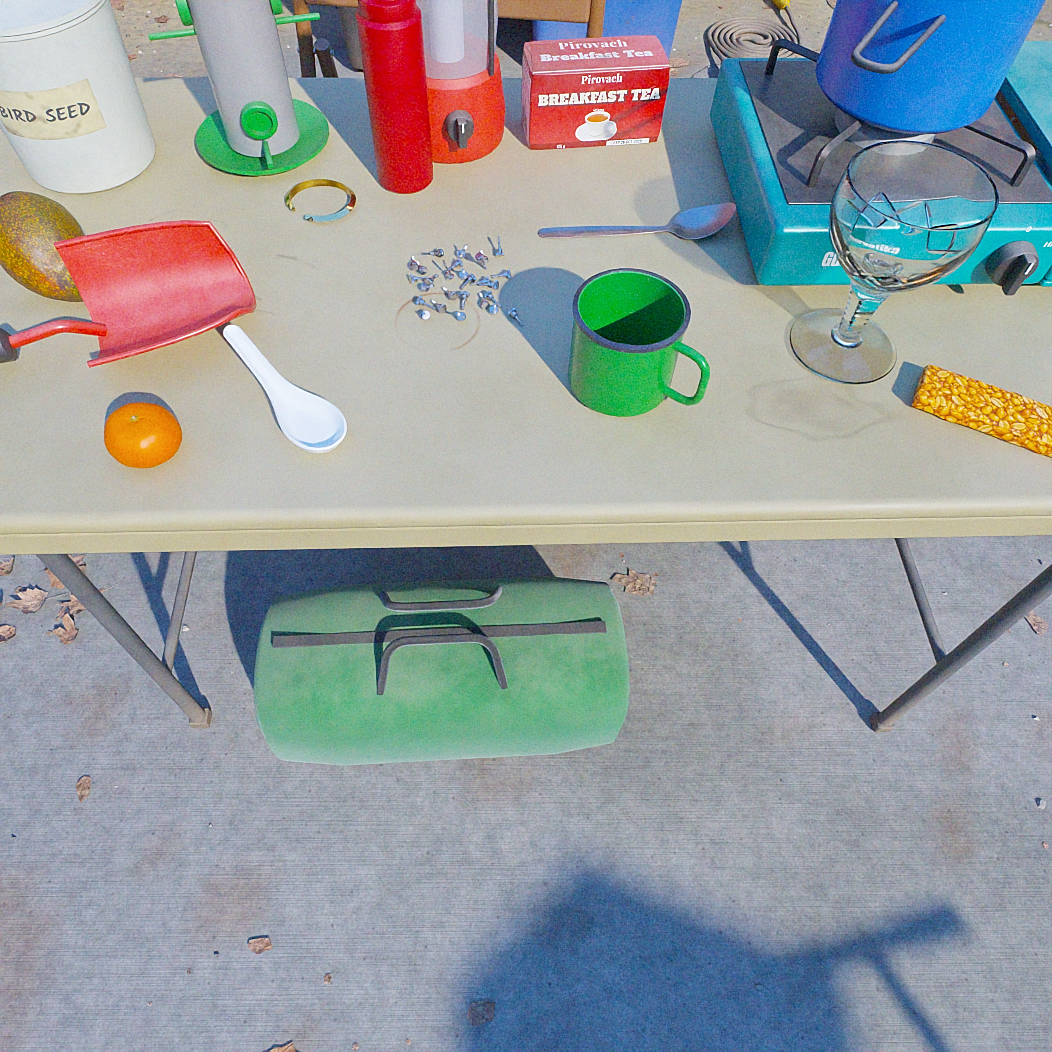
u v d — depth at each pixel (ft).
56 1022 3.364
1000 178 2.274
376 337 2.242
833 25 2.182
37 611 4.379
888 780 3.975
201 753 3.981
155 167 2.641
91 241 2.117
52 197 2.547
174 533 1.980
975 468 2.035
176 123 2.778
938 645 3.549
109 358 2.018
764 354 2.236
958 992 3.488
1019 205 2.220
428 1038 3.359
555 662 3.444
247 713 4.095
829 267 2.261
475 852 3.757
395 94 2.310
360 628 3.501
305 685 3.389
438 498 1.954
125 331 2.211
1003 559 4.679
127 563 4.551
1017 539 4.755
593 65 2.552
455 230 2.498
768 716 4.140
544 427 2.080
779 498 1.973
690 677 4.247
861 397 2.157
